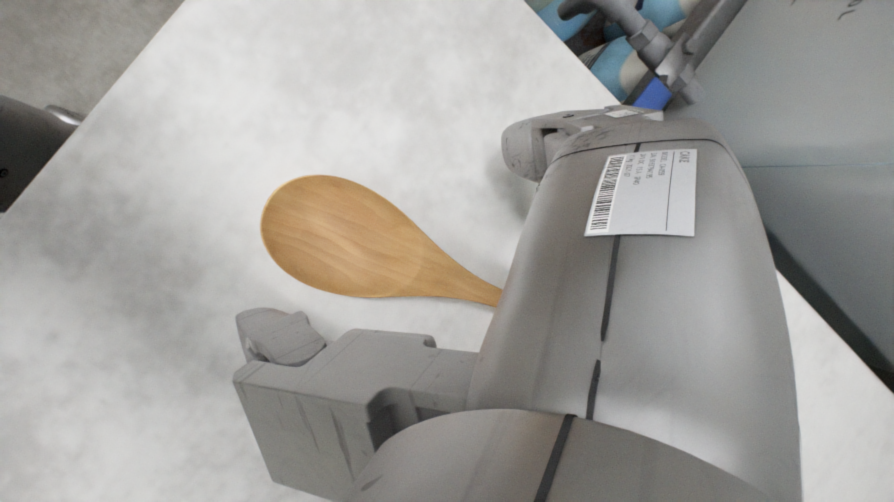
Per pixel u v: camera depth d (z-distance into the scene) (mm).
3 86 897
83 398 190
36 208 177
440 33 208
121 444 195
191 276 194
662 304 57
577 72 228
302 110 197
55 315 183
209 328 199
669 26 918
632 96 470
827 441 306
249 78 191
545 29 221
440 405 80
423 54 208
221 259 197
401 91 207
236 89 190
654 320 56
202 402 202
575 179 81
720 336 54
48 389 186
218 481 208
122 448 196
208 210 193
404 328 221
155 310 192
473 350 232
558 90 226
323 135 201
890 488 328
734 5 456
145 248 189
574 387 53
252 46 190
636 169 76
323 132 201
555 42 223
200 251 194
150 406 197
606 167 80
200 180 191
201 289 196
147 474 200
